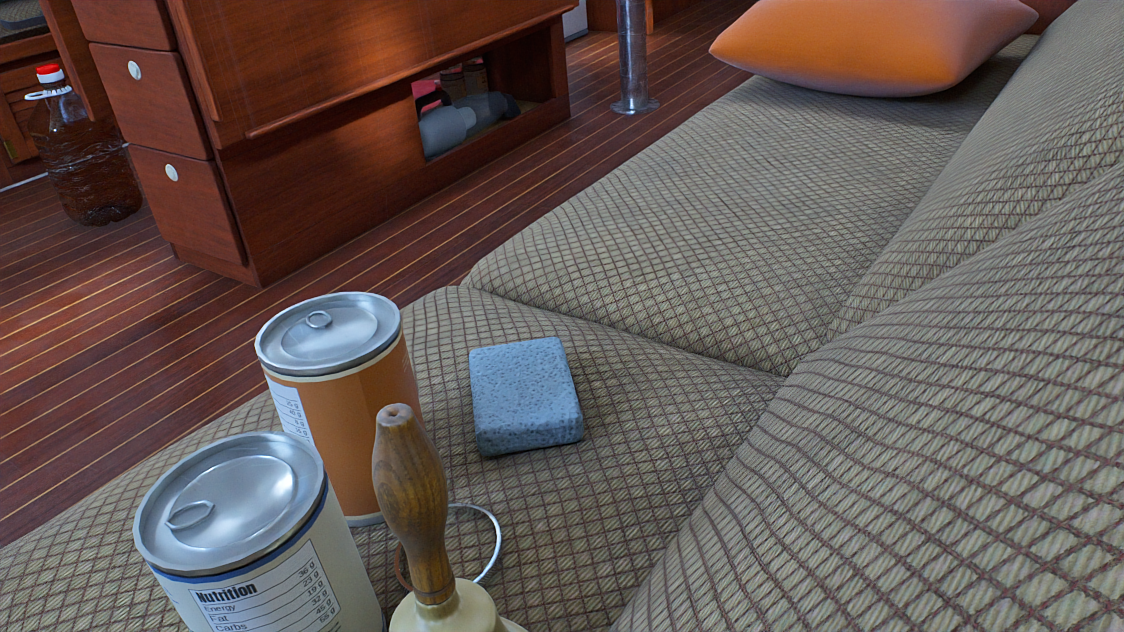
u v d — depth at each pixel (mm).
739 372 570
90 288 1675
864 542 233
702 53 2768
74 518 495
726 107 1021
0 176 2211
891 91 930
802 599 232
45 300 1646
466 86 2290
